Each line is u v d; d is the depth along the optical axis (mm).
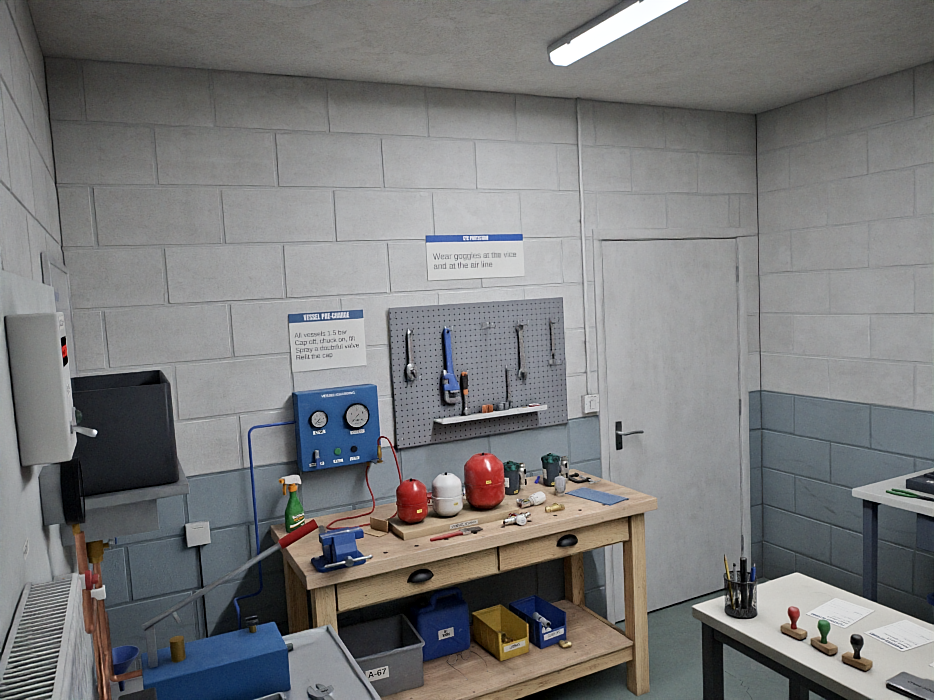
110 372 2647
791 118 3798
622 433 3662
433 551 2572
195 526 2776
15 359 919
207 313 2786
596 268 3566
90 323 2609
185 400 2768
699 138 3832
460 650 3065
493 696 2797
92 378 1630
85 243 2588
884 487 2924
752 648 1778
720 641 1897
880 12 2502
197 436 2795
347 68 2826
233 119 2787
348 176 3001
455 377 3199
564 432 3554
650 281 3741
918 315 3285
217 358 2812
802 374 3876
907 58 3073
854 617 1841
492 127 3284
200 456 2804
